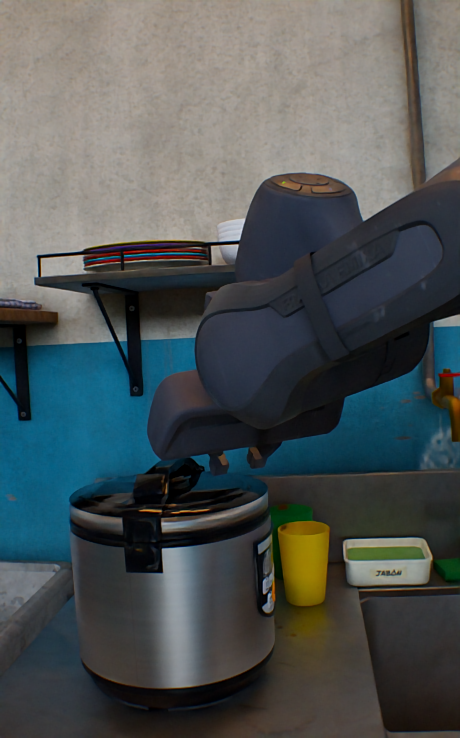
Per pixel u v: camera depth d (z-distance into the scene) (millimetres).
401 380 1189
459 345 1174
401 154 1171
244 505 741
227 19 1197
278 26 1186
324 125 1185
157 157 1224
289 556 1004
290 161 1195
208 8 1200
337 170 1186
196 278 1017
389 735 655
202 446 645
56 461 1274
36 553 1288
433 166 1165
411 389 1188
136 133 1227
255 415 442
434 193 314
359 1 1166
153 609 704
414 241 326
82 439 1265
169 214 1226
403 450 1194
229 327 432
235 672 730
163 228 1229
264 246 518
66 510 1276
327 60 1178
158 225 1229
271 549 799
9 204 1263
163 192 1226
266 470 1226
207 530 712
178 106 1215
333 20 1174
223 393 448
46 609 1078
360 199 1183
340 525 1191
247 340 422
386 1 1160
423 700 1052
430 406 1185
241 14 1193
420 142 1127
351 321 364
